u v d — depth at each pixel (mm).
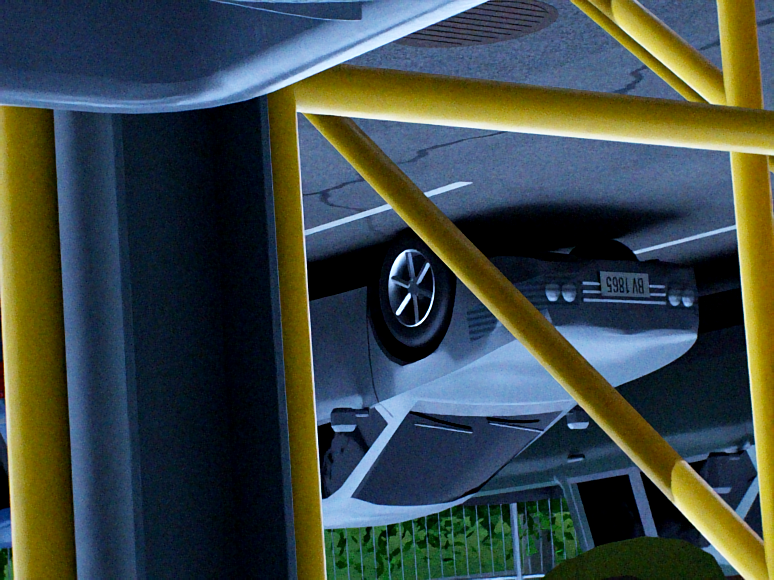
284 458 1826
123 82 1362
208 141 1910
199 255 1889
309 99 1969
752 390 2523
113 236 1763
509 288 2859
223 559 1862
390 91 2020
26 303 1765
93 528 1777
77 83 1343
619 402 2701
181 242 1879
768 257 2526
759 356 2514
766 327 2515
